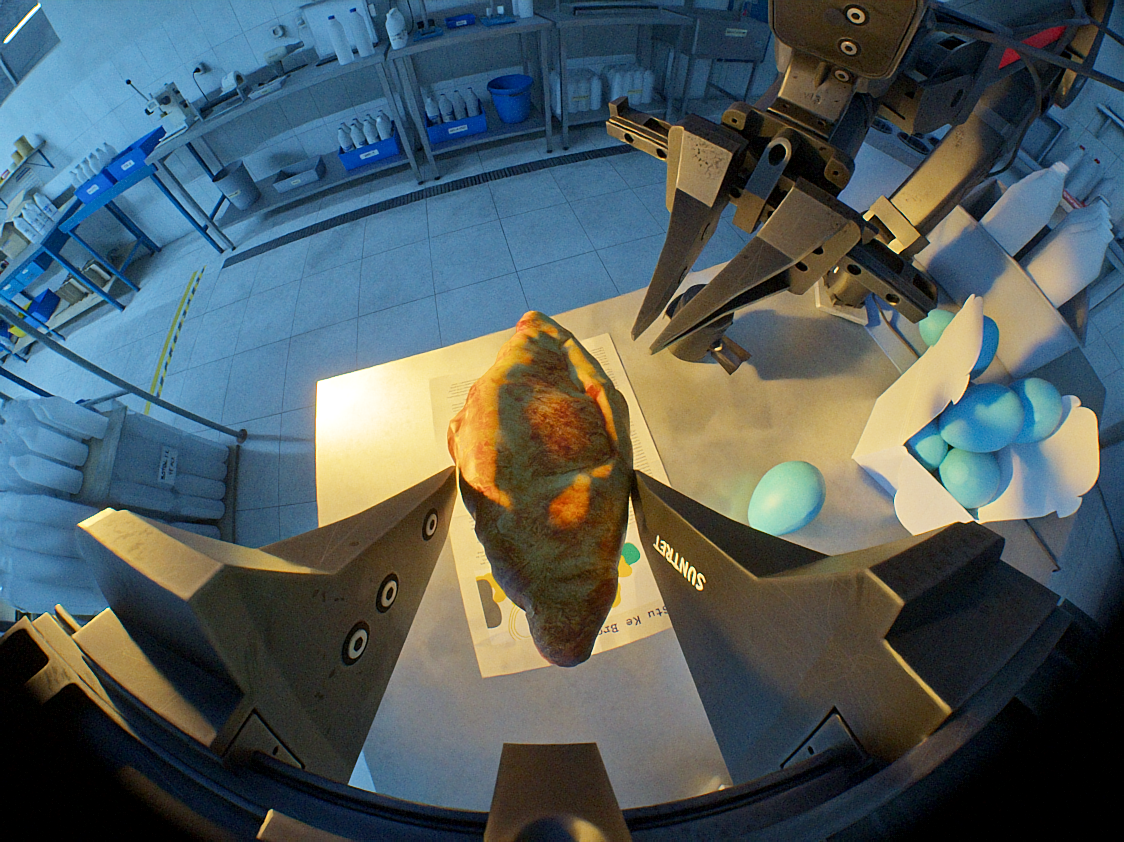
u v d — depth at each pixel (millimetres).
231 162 1676
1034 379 126
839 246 94
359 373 355
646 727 143
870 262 98
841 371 318
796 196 93
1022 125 126
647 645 189
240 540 822
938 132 1452
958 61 87
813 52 84
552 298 1451
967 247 314
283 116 1801
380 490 277
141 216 1726
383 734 135
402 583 53
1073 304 214
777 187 117
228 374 1260
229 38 1276
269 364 1295
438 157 2240
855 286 327
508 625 205
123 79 1048
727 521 56
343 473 285
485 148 2264
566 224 1728
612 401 112
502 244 1664
